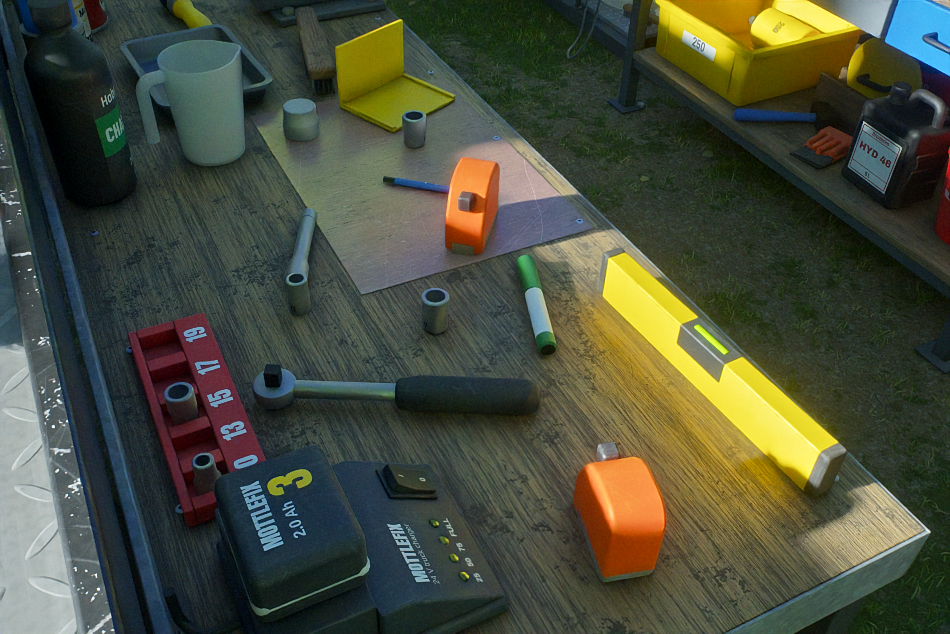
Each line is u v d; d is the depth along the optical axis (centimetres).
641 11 265.1
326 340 85.0
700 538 69.5
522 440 76.4
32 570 45.4
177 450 74.0
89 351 75.6
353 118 116.6
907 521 71.3
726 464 75.1
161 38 126.6
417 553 62.3
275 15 137.3
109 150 96.8
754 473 74.5
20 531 47.1
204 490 69.2
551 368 83.1
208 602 64.2
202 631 61.2
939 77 235.5
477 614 62.5
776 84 249.2
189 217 99.3
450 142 112.8
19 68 121.4
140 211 99.9
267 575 53.1
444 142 112.7
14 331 58.6
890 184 208.0
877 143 208.3
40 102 92.0
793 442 72.2
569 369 83.0
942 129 200.1
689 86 256.3
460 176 93.0
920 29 180.6
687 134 273.1
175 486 69.4
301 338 85.1
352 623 57.4
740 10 279.3
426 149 111.4
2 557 45.9
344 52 114.1
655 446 76.3
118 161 98.4
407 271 93.1
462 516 70.4
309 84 123.5
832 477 71.6
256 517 56.0
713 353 77.9
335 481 58.5
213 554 67.1
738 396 76.6
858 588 70.9
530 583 66.1
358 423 77.3
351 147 111.2
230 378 78.2
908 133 199.7
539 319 85.6
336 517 56.2
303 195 103.0
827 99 243.6
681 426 78.1
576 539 69.1
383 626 58.4
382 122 114.2
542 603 64.9
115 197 100.2
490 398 76.5
